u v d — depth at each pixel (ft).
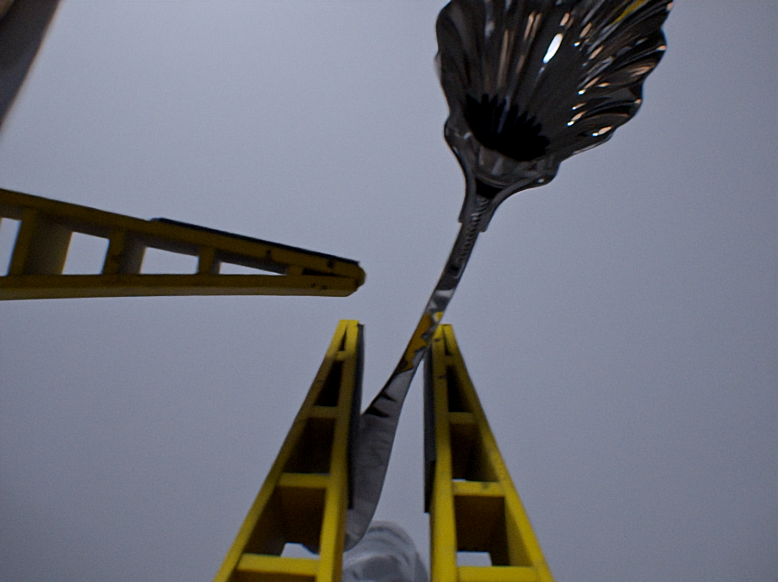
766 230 1.185
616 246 1.209
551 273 1.215
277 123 1.295
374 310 1.238
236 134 1.301
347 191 1.267
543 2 0.385
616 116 0.378
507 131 0.403
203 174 1.298
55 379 1.283
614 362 1.187
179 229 0.310
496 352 1.209
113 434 1.259
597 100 0.388
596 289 1.204
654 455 1.162
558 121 0.402
